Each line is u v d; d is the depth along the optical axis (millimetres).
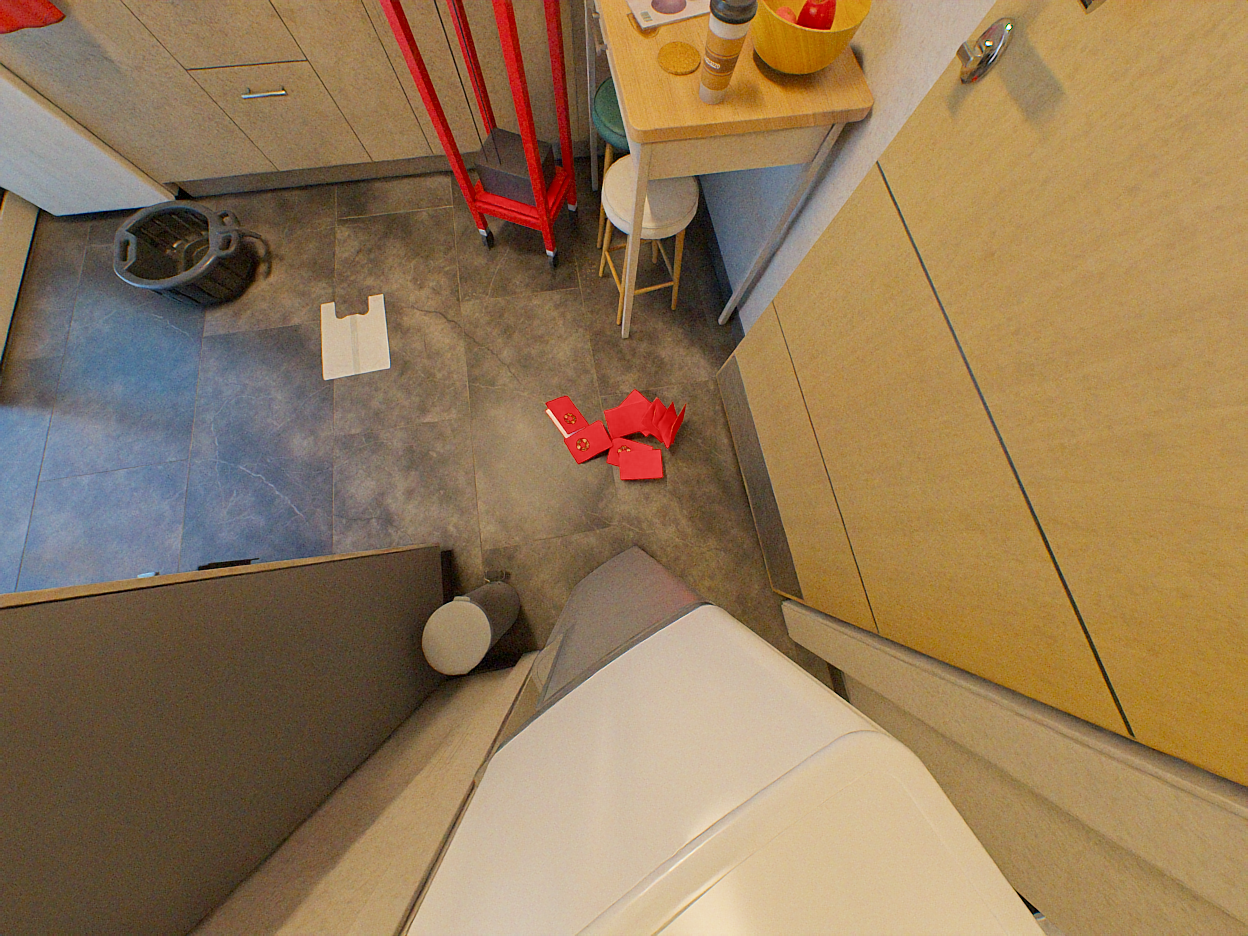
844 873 109
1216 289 272
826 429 748
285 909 391
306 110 1193
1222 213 264
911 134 477
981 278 424
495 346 1322
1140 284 308
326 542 1139
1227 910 333
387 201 1464
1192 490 298
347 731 619
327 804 555
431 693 895
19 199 1345
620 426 1161
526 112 872
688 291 1404
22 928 279
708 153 693
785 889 107
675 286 1249
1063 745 436
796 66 597
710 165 718
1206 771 352
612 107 1018
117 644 356
